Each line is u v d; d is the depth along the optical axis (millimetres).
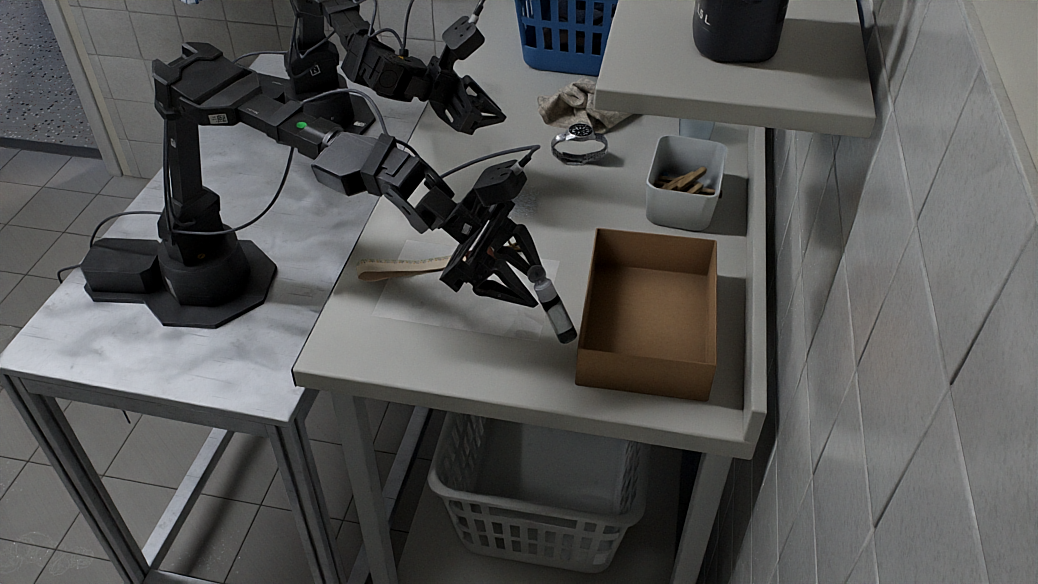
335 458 2147
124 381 1292
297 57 1642
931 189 589
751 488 1183
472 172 1472
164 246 1386
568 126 1562
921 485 528
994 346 450
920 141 631
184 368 1310
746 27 782
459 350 1180
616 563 1696
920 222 603
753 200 1318
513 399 1118
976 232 497
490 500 1499
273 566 1939
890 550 569
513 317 1224
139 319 1385
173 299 1404
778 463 1009
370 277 1276
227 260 1369
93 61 2688
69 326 1374
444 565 1695
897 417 593
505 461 1864
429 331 1206
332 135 1029
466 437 1733
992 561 417
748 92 775
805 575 797
